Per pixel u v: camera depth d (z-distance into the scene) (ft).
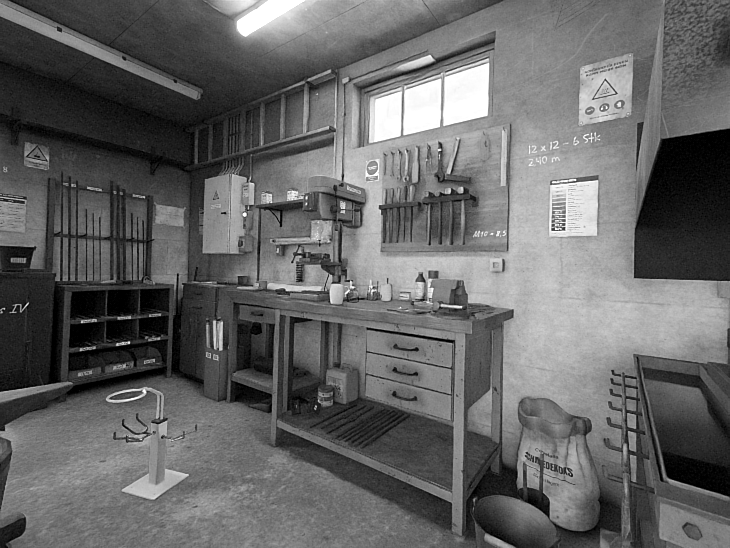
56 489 5.539
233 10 7.069
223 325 10.044
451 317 4.744
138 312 10.335
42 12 7.372
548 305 6.047
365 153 8.433
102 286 9.524
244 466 6.209
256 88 10.080
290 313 6.773
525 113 6.349
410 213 7.602
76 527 4.765
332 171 9.040
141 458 6.414
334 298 6.089
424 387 5.080
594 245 5.686
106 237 10.843
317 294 6.780
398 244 7.758
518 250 6.352
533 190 6.234
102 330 9.778
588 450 5.191
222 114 11.359
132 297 10.599
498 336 6.215
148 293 11.923
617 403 5.467
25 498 5.333
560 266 5.957
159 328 11.399
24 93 9.598
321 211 7.102
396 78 8.362
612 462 5.490
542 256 6.121
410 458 5.595
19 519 2.656
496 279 6.563
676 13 1.555
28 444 6.867
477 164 6.772
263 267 10.571
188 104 11.237
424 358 5.090
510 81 6.518
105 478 5.820
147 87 10.252
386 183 7.986
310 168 9.510
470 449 5.933
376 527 4.838
